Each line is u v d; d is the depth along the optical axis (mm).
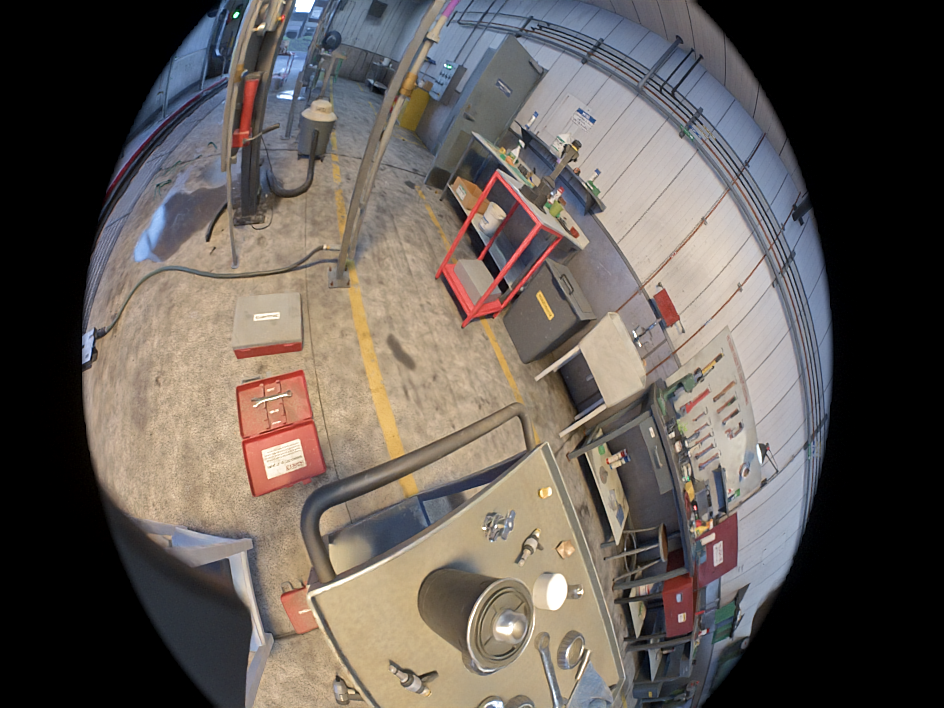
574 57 1419
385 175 2354
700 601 736
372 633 156
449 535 264
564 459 1803
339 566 609
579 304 1670
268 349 882
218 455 578
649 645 831
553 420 1953
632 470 1793
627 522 1793
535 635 232
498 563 275
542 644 224
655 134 1126
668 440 1146
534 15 1470
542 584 269
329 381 1066
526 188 1217
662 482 1141
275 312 926
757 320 674
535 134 1976
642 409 1486
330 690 344
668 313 1396
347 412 1055
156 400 384
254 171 890
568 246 1989
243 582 341
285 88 2470
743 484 708
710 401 1127
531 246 2515
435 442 290
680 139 930
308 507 174
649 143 1212
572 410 2223
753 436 687
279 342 897
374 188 2091
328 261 1375
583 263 2065
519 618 125
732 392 930
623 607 1326
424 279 1833
